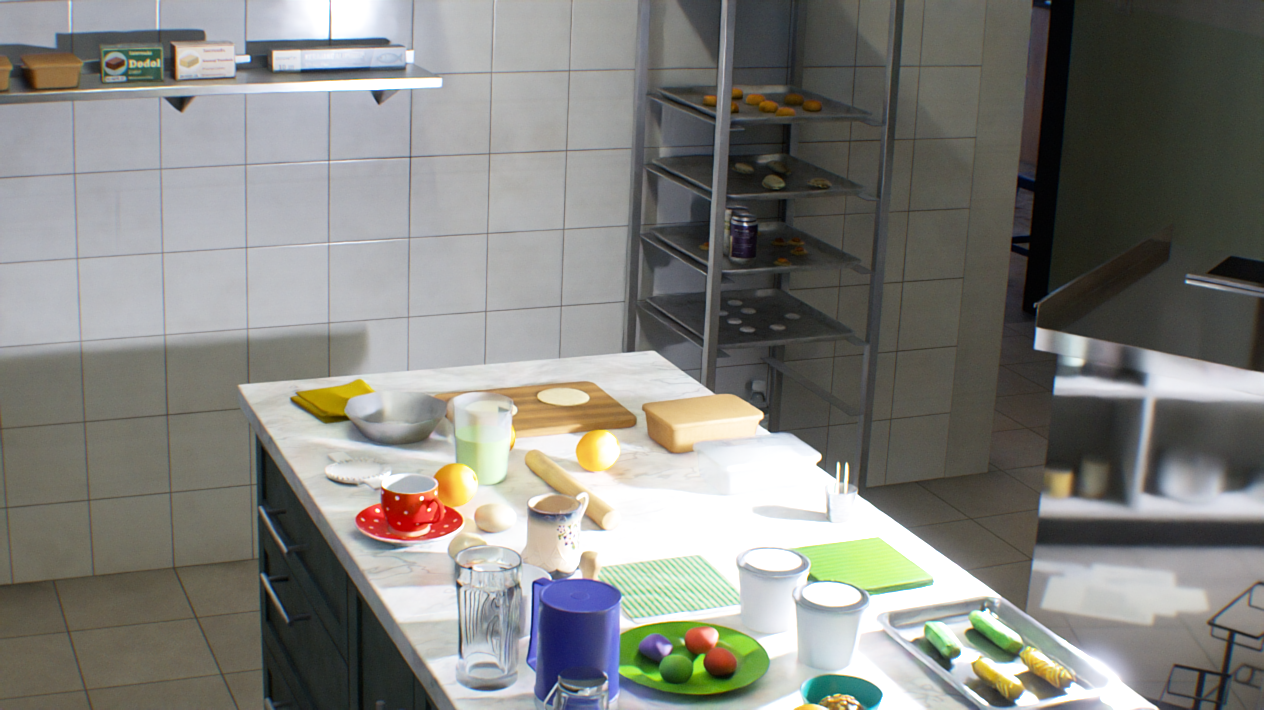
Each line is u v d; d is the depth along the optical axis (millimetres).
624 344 4809
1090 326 3815
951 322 5217
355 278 4490
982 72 5024
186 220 4285
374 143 4413
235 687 3932
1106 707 2213
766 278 4939
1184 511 3710
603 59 4581
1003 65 5045
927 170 5043
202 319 4367
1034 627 2386
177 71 4018
